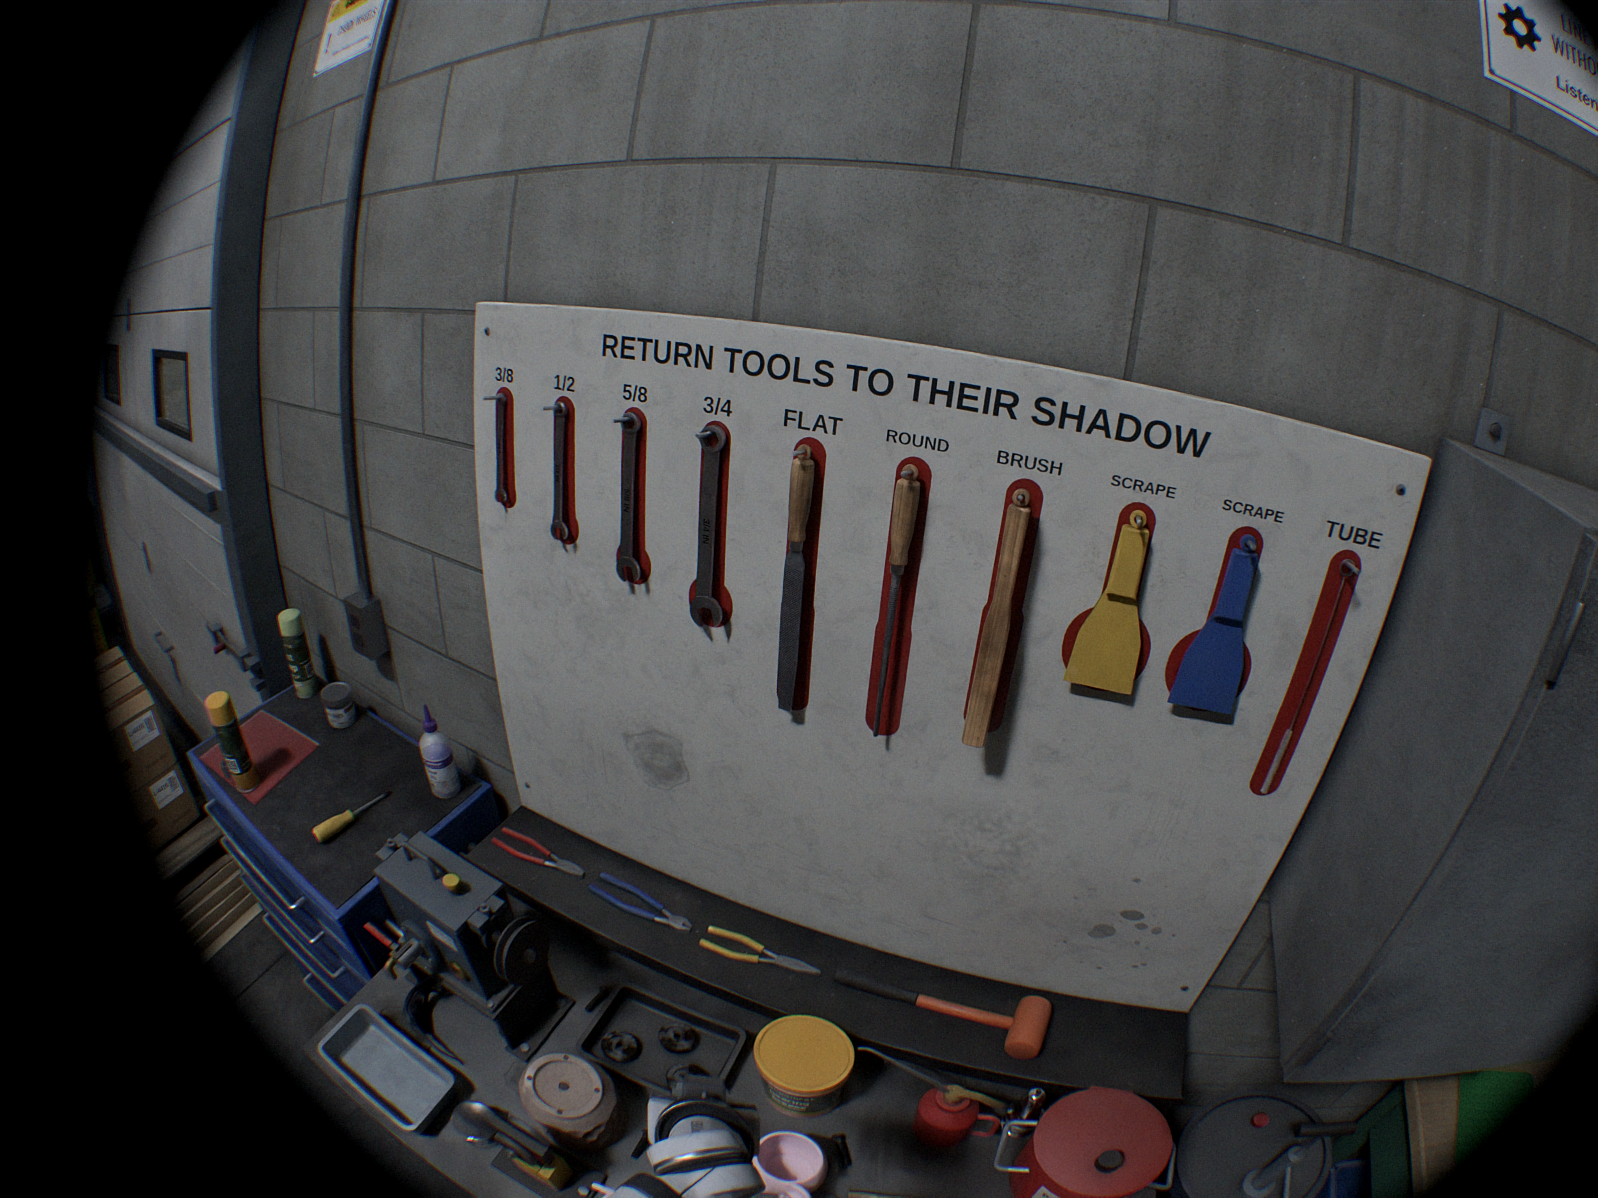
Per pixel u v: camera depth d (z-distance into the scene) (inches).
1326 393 27.02
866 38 27.28
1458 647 21.36
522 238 34.42
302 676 48.53
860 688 35.86
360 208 37.19
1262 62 23.46
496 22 30.82
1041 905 37.34
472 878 30.73
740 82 29.18
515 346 35.57
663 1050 33.62
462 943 27.65
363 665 50.67
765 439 33.26
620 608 38.51
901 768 36.71
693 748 40.15
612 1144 26.48
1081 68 25.63
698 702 38.95
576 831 46.28
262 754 40.82
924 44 26.82
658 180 31.59
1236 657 29.84
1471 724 19.04
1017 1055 34.25
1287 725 30.75
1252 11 22.75
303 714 47.18
